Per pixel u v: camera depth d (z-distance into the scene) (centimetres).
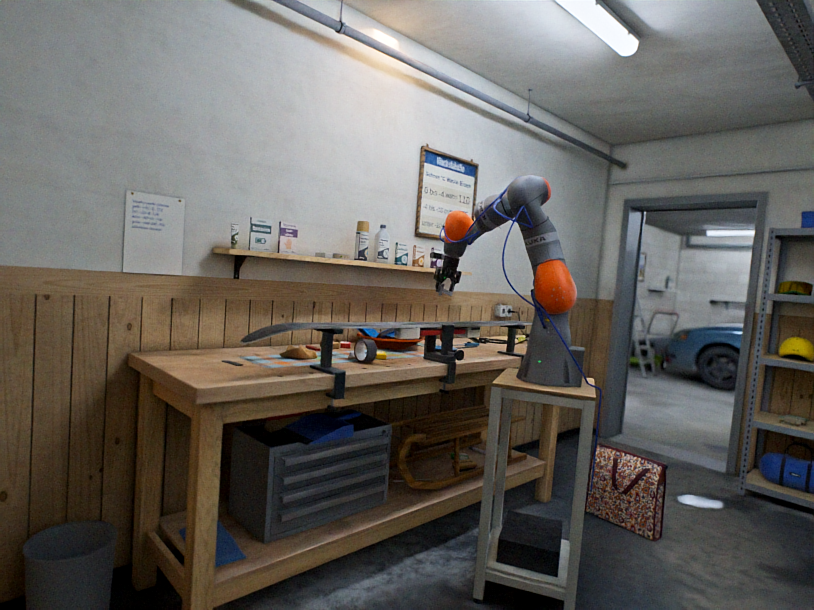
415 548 239.4
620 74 297.9
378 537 211.9
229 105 210.1
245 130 215.8
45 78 167.4
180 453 210.2
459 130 307.6
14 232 165.8
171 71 193.6
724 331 727.8
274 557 179.7
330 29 239.4
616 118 373.3
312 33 233.1
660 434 470.4
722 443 456.3
